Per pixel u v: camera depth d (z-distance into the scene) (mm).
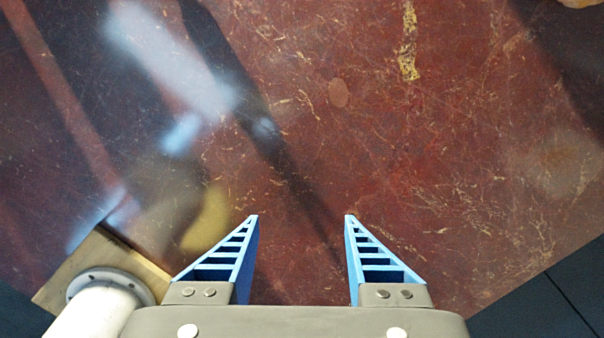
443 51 412
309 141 460
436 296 548
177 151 473
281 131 457
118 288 527
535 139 447
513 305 905
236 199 497
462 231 502
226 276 159
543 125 440
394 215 497
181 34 416
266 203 498
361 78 427
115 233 527
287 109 445
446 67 419
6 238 539
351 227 192
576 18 393
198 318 121
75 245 538
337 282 545
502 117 438
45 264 555
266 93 439
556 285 881
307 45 415
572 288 828
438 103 435
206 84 438
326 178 479
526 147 452
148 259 543
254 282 551
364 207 494
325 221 505
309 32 410
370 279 157
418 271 531
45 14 414
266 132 458
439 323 117
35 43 427
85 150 478
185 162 479
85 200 508
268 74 430
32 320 1777
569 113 433
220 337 114
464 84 425
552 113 434
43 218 522
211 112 451
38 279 567
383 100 436
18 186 503
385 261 165
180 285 147
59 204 512
